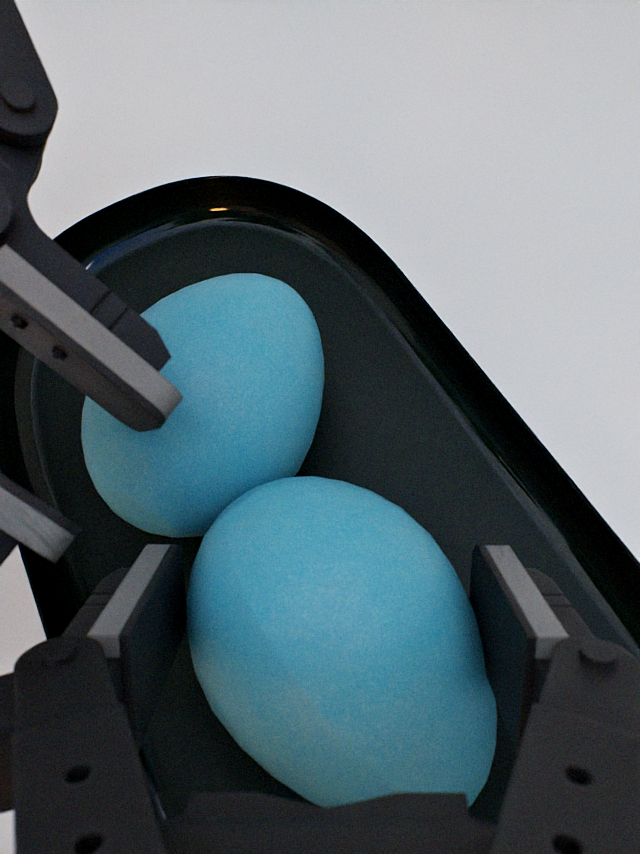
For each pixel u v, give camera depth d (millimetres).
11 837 154
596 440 189
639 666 89
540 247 225
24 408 206
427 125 260
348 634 110
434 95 268
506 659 110
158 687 116
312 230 229
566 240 225
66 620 168
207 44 299
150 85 288
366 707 109
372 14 299
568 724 71
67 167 267
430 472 185
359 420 195
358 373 203
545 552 171
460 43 283
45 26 319
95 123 279
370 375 202
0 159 101
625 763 65
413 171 248
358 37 291
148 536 183
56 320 100
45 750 67
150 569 121
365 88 274
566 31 280
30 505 97
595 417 192
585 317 209
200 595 124
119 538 184
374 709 109
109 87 290
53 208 256
